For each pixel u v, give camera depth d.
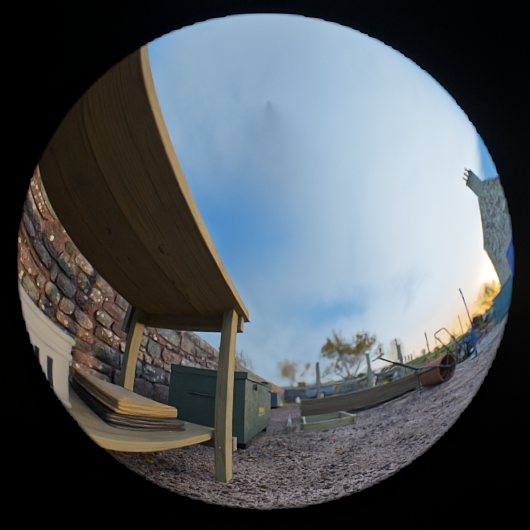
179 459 0.396
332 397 2.229
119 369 0.968
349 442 0.688
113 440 0.099
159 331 1.640
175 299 0.771
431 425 0.318
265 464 0.510
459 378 0.775
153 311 0.900
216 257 0.580
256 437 1.123
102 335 0.889
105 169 0.305
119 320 1.127
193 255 0.554
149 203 0.406
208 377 1.069
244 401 0.939
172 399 0.953
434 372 1.324
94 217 0.414
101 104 0.158
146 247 0.526
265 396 1.540
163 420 0.332
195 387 1.021
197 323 0.853
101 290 0.995
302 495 0.166
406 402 1.265
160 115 0.258
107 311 1.018
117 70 0.094
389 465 0.182
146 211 0.424
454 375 1.069
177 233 0.487
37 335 0.078
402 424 0.623
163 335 1.687
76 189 0.318
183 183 0.391
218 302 0.768
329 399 2.219
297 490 0.212
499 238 3.705
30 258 0.309
